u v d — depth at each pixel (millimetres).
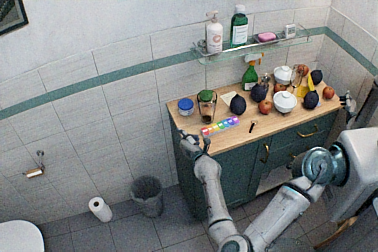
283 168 1984
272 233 628
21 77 1025
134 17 1082
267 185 1896
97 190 1753
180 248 1713
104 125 1406
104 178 1695
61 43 1022
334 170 643
